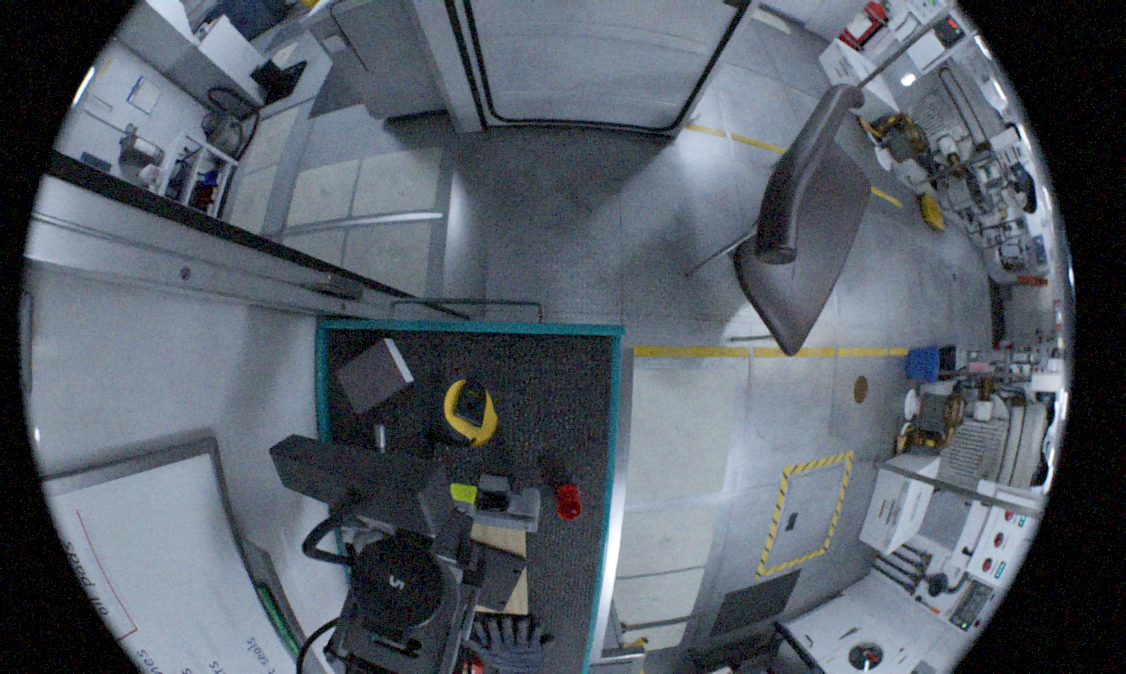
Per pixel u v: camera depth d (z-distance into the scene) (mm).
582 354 437
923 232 1454
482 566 388
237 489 235
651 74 1021
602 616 456
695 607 1362
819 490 1386
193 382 194
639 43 857
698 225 1443
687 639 1349
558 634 418
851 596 1207
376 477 131
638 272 1434
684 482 1395
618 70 1026
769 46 1509
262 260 297
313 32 680
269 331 324
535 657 395
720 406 1408
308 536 97
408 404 435
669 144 1460
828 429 1401
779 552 1372
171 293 164
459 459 432
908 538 1002
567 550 426
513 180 1451
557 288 1431
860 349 1416
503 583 401
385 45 888
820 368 1415
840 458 1391
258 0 1040
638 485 1395
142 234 113
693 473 1396
